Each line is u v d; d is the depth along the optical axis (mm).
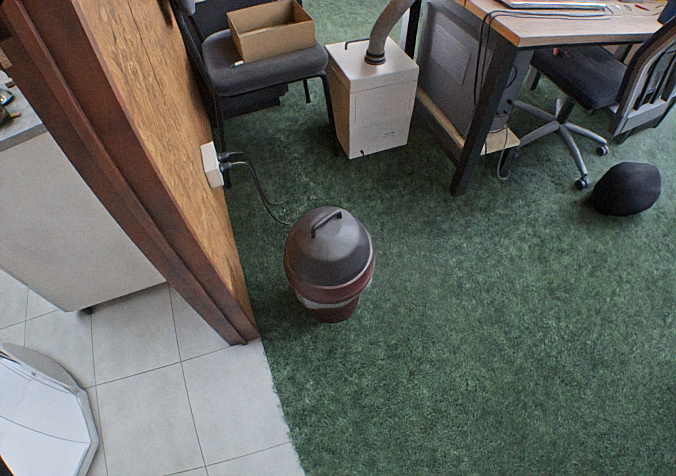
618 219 1328
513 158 1477
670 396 919
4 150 541
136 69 464
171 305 1136
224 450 893
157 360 1030
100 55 315
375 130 1390
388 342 1077
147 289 1166
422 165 1470
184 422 930
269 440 915
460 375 1012
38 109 313
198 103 1312
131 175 446
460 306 1139
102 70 319
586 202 1374
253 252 1251
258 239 1275
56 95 304
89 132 357
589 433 887
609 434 878
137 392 969
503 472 850
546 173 1457
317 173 1442
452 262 1229
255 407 966
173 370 1016
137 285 1087
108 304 1129
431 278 1196
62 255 842
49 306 1111
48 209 710
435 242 1268
